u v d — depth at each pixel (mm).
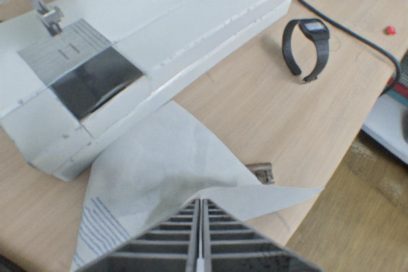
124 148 204
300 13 359
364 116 272
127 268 66
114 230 175
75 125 163
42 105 169
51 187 207
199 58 236
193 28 218
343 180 1029
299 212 214
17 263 176
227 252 76
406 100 1017
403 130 982
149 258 66
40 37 202
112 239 172
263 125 254
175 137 217
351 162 1075
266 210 172
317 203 973
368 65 316
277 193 152
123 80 220
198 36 213
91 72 206
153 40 207
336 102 278
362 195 1002
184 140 217
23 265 176
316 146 248
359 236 917
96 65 205
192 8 234
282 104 269
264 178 220
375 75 308
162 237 85
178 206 204
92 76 201
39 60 188
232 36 262
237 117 257
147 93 206
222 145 222
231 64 292
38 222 192
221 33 233
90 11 223
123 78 221
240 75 284
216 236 86
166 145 211
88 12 222
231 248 76
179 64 214
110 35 208
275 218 210
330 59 313
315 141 250
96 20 217
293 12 358
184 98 263
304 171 233
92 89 202
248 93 273
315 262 863
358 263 868
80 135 171
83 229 163
